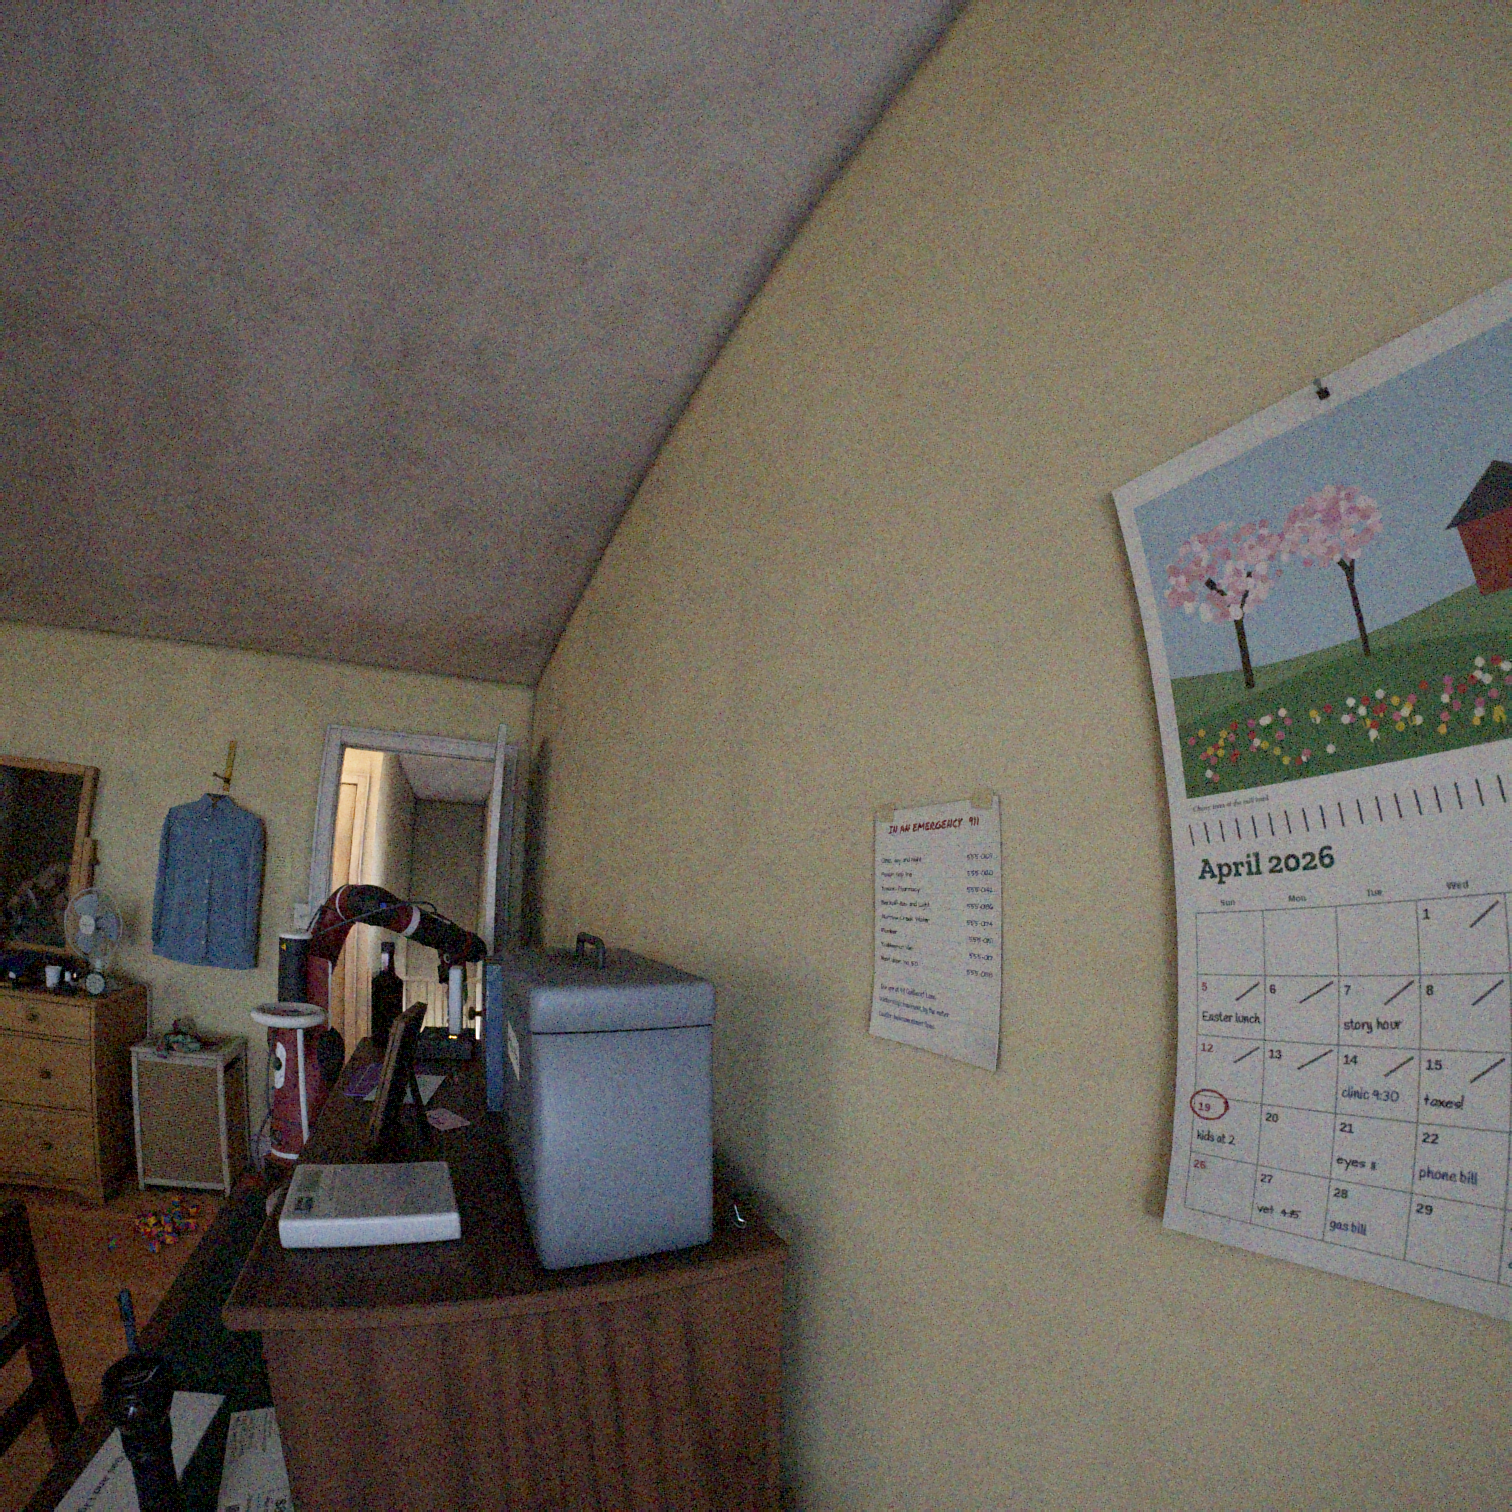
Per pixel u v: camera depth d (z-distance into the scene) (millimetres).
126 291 687
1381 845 193
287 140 546
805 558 695
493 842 2162
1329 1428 138
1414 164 152
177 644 2270
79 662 2000
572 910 1692
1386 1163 161
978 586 447
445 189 692
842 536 628
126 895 1980
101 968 1706
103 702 2047
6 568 1434
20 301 613
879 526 570
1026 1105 348
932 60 515
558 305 954
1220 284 261
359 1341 318
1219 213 253
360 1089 784
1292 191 210
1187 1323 215
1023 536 409
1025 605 404
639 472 1473
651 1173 483
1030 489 404
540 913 2268
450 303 915
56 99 369
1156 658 309
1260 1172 209
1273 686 246
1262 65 205
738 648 836
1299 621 235
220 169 552
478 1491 314
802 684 672
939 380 501
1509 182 120
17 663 1828
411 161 633
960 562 467
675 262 882
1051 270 380
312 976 1174
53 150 424
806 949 607
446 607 2184
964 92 465
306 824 2470
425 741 2798
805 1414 473
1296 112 196
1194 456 286
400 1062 653
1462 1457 95
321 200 656
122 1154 1532
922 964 455
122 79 384
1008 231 420
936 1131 413
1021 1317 305
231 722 2363
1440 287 156
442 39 472
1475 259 140
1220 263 258
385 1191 466
